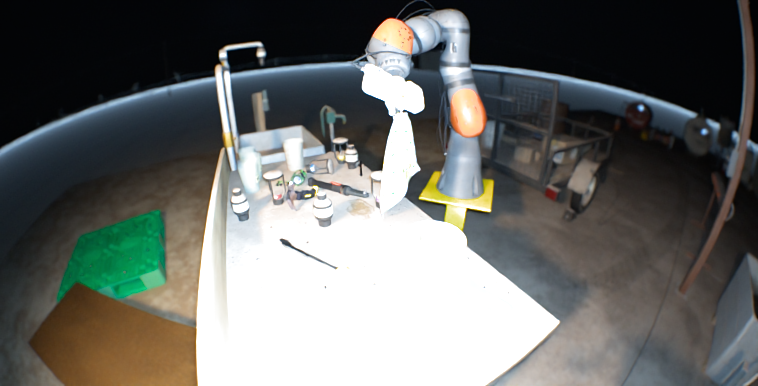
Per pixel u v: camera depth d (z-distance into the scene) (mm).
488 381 338
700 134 3686
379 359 403
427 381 356
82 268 1385
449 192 1216
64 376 396
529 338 399
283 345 426
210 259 481
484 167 3515
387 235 746
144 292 1482
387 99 718
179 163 4090
